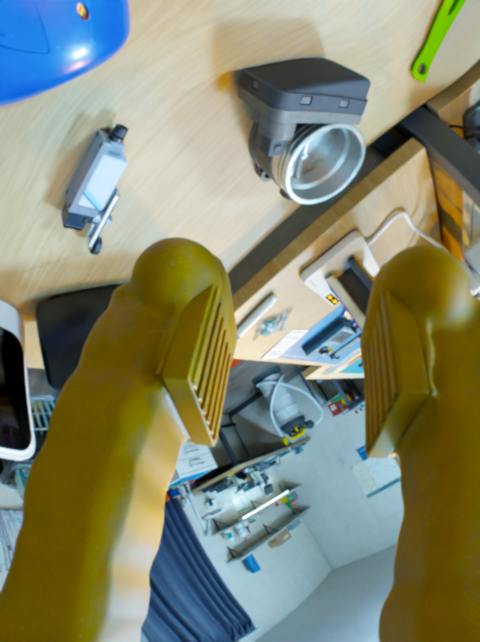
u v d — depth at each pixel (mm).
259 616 2337
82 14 111
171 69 197
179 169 286
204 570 2325
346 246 430
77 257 311
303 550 3519
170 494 2538
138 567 55
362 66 246
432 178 448
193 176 300
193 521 2784
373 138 352
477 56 259
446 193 439
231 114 259
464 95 296
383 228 453
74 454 57
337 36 202
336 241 438
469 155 302
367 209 406
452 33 224
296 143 246
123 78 185
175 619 1696
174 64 194
